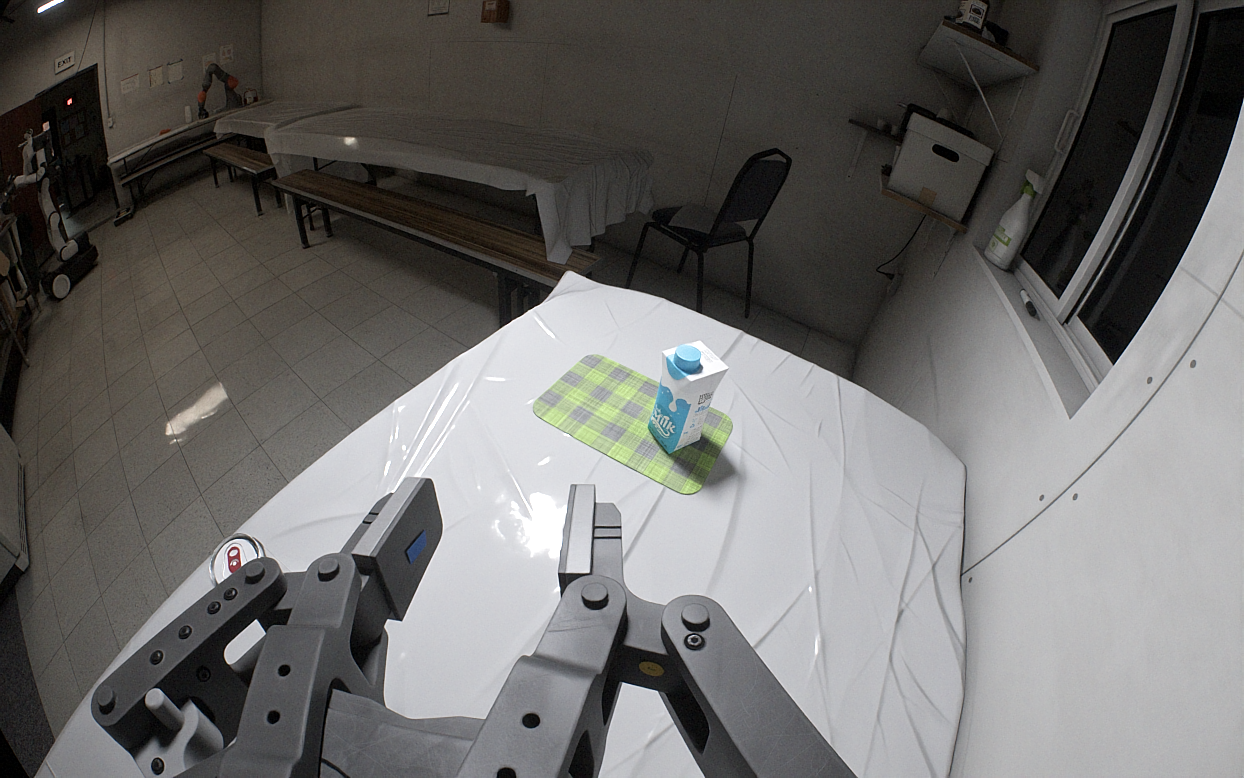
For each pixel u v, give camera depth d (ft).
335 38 8.726
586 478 1.658
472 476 1.547
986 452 1.897
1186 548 0.505
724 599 1.372
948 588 1.460
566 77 7.129
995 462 1.766
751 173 5.313
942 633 1.296
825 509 1.743
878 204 6.126
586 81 7.031
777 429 2.075
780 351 2.489
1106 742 0.419
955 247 3.751
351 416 4.327
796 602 1.394
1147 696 0.391
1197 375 0.637
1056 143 2.307
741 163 6.788
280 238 7.078
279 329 5.071
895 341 4.954
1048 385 1.530
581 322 2.422
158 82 6.691
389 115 6.893
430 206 5.745
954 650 1.225
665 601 1.333
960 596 1.437
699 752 0.190
